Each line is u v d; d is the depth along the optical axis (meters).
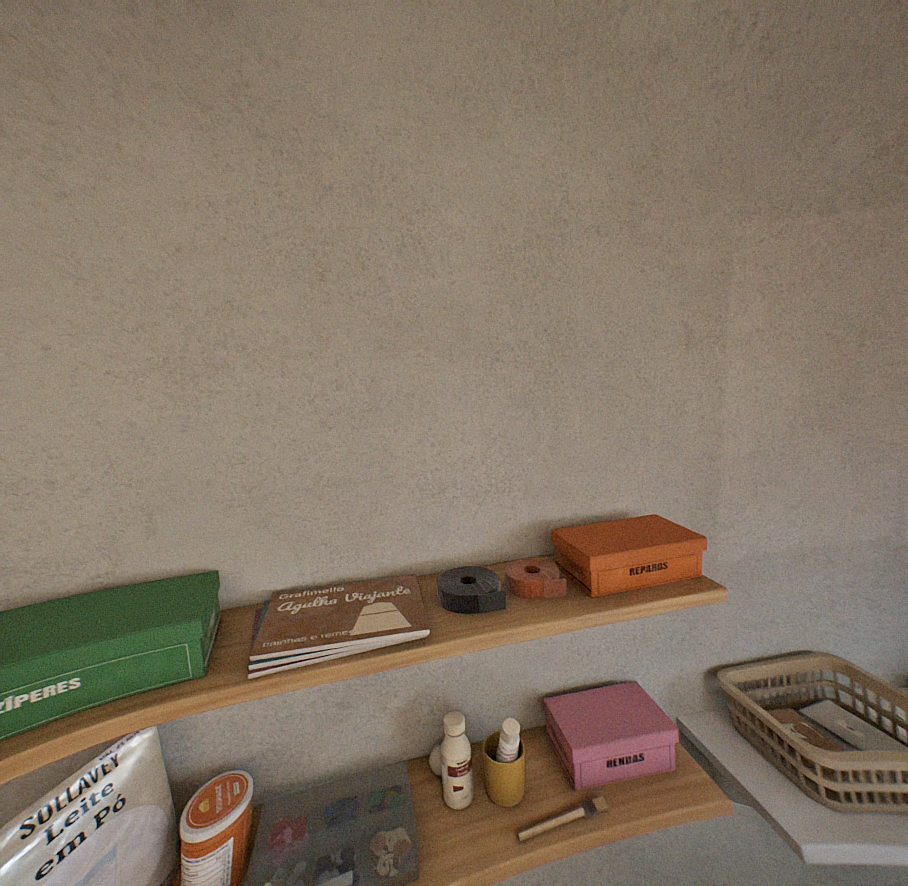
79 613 0.582
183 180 0.615
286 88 0.627
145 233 0.614
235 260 0.642
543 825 0.702
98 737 0.514
